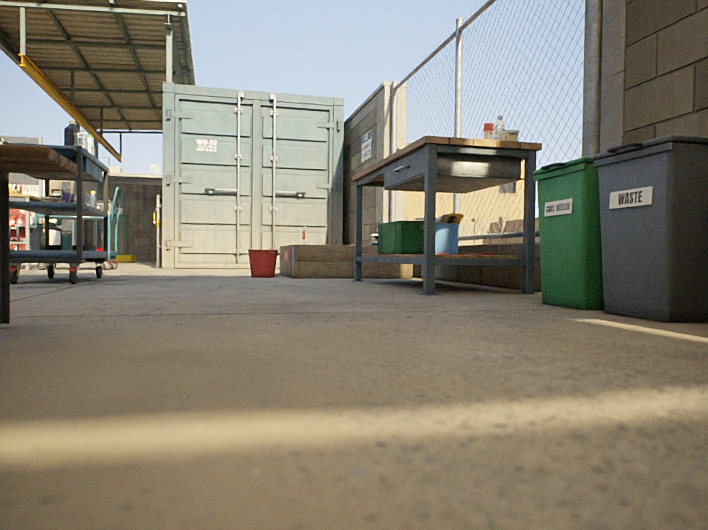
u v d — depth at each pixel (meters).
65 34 7.840
